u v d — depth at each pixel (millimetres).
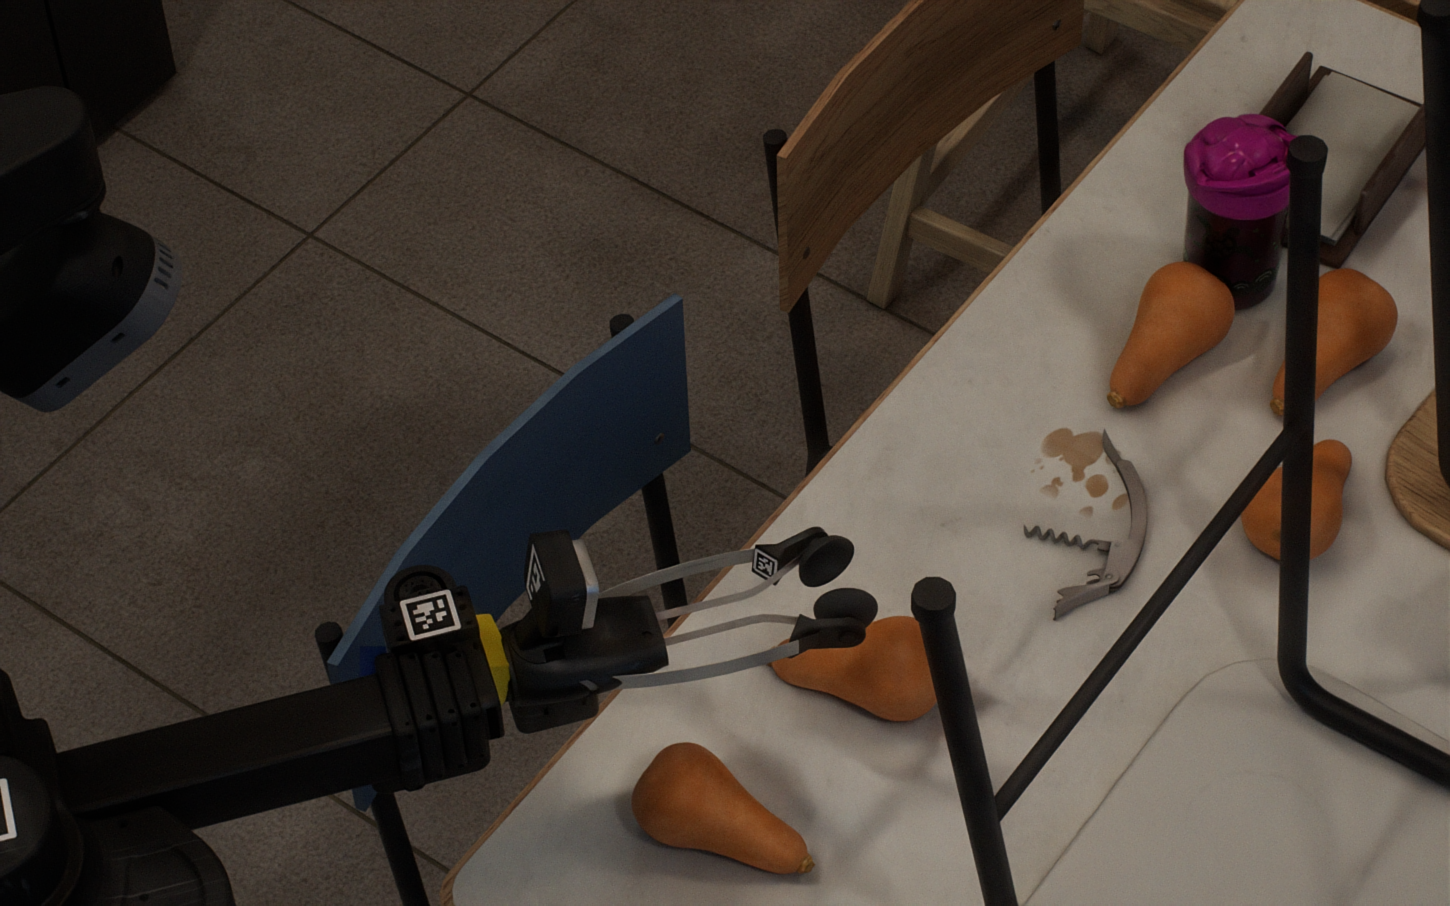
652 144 3586
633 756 2137
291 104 3646
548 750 3054
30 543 3240
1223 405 2321
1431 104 1967
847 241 3479
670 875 2075
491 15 3734
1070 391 2334
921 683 2107
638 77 3658
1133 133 2506
